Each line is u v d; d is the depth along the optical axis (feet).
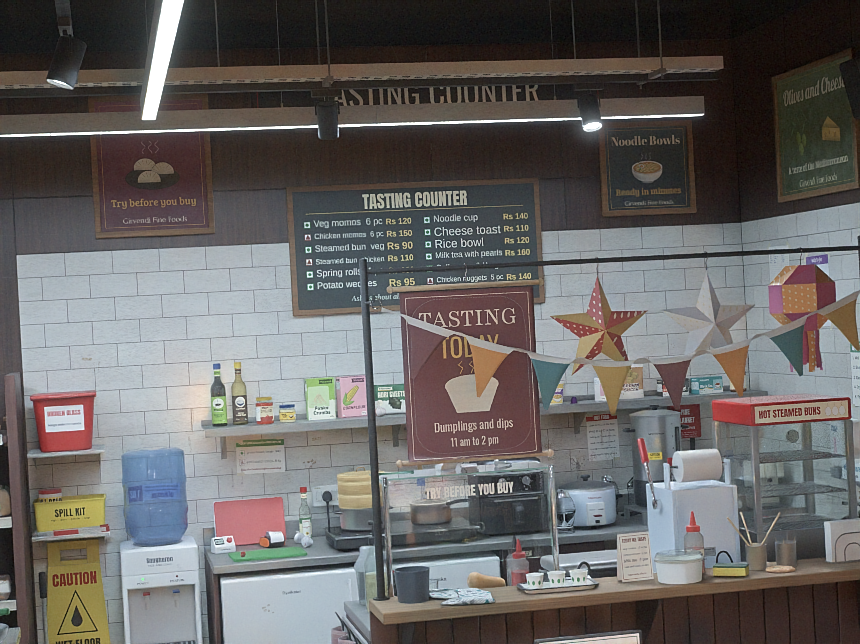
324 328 22.911
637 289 23.878
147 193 22.382
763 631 16.547
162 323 22.445
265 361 22.735
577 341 23.679
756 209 23.624
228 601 20.525
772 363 23.356
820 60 21.128
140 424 22.371
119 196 22.304
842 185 20.701
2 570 21.932
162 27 12.517
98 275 22.271
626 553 15.900
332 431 22.923
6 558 21.944
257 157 22.737
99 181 22.250
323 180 22.927
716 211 24.143
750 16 23.455
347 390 22.585
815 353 16.672
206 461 22.554
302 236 22.781
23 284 22.064
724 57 24.191
